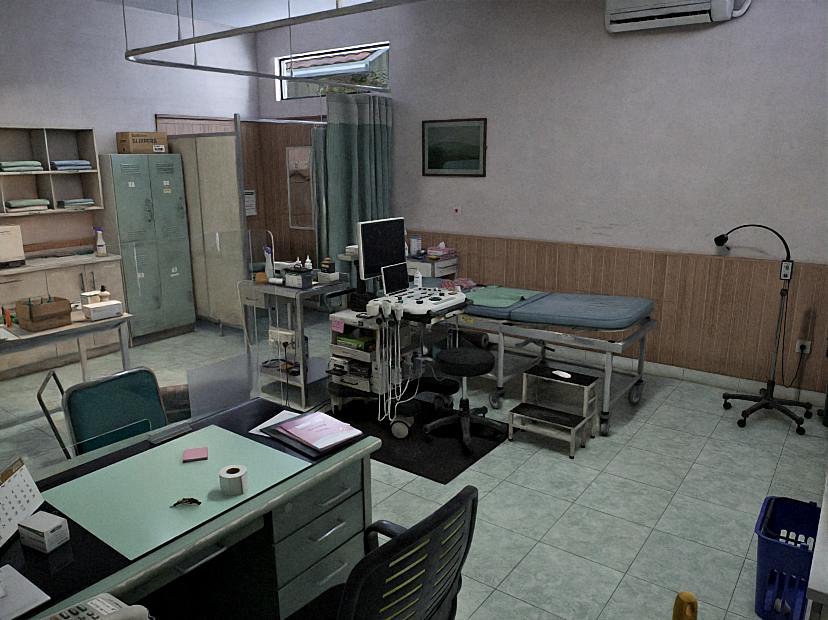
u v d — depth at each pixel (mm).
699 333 4710
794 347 4344
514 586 2527
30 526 1533
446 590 1556
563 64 4925
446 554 1403
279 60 6828
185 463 1987
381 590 1253
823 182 4057
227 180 5588
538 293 4603
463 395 3813
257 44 6882
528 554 2733
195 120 6418
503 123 5332
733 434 3897
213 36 3186
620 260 4960
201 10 5344
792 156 4133
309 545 1989
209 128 6569
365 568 1198
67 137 5424
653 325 4184
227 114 6735
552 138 5101
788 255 3865
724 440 3815
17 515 1618
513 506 3114
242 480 1794
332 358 4101
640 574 2591
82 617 1279
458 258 5864
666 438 3852
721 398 4482
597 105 4833
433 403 4420
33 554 1522
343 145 5620
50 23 5181
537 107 5124
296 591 1968
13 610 1322
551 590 2501
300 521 1939
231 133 5427
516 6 5056
